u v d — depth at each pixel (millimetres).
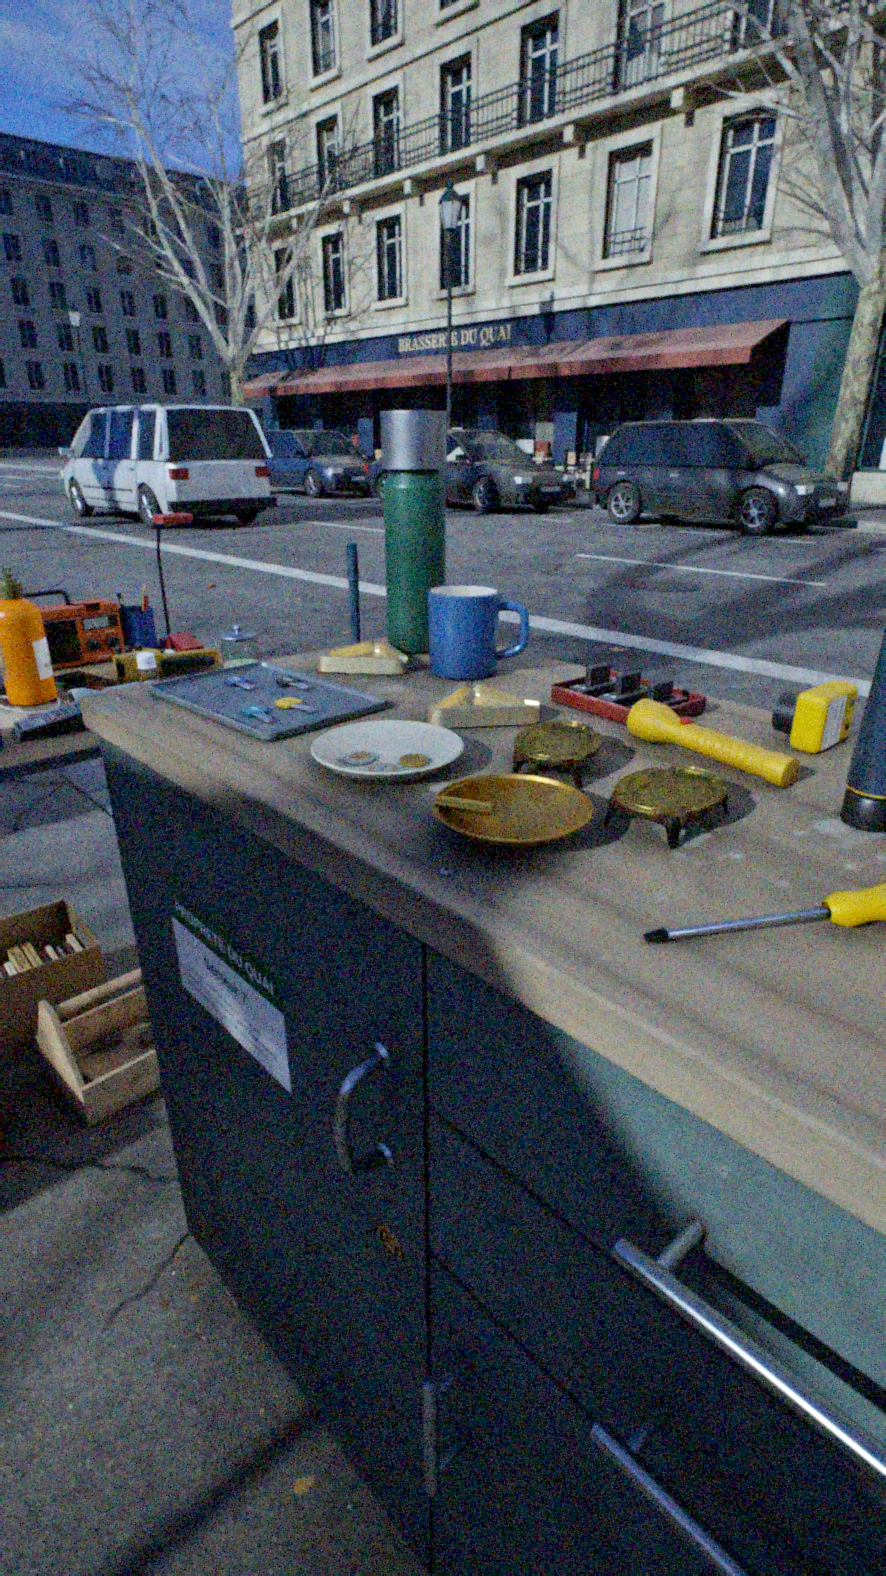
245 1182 925
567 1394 537
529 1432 588
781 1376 333
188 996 894
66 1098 1539
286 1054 731
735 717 796
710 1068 356
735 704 835
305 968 654
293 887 631
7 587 1357
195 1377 1081
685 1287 368
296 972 669
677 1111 391
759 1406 404
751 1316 391
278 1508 949
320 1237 795
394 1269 685
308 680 906
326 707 816
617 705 773
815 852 535
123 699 852
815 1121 325
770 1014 384
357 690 852
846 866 518
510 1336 572
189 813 747
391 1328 725
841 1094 337
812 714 689
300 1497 958
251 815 628
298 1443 1010
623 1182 435
